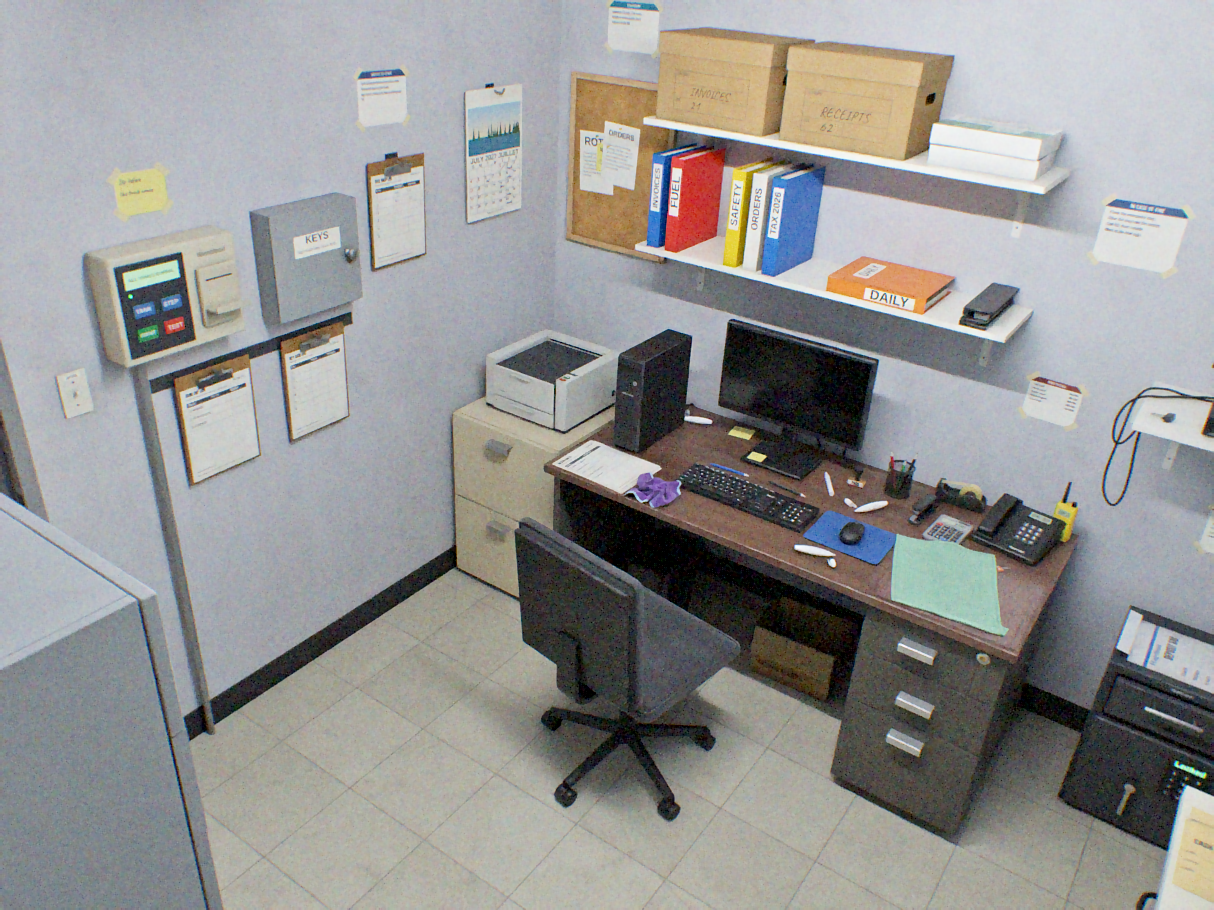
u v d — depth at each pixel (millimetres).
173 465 2657
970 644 2487
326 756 2988
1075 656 3161
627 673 2472
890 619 2634
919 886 2687
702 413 3535
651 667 2724
